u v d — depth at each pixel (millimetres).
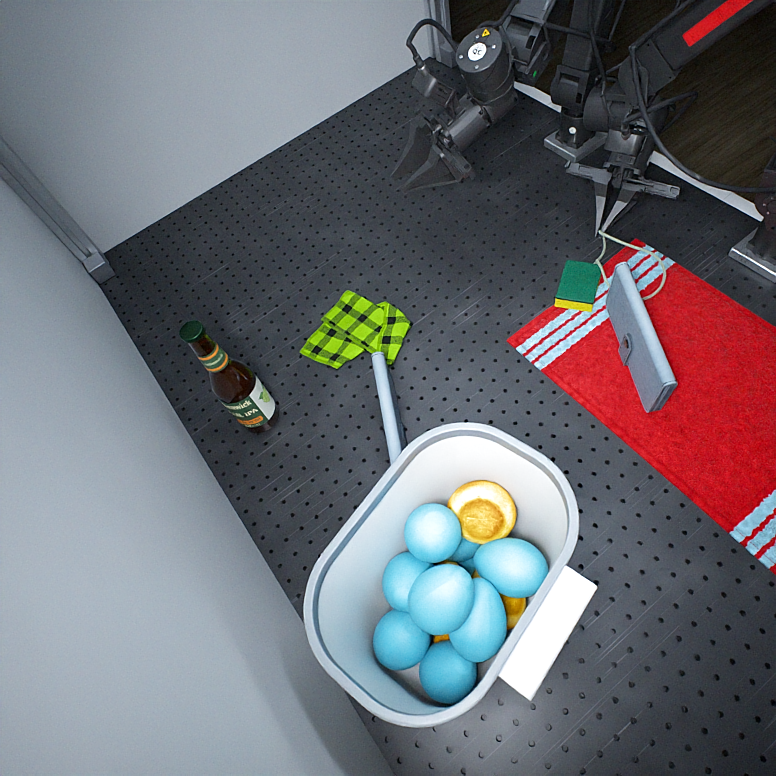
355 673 472
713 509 689
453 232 1000
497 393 823
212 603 448
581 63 900
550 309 878
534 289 907
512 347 859
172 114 1035
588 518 712
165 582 390
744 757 568
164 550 431
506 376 835
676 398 770
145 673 286
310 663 602
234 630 452
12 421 343
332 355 899
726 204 931
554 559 546
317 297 975
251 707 379
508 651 415
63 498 335
